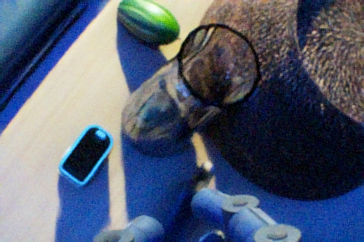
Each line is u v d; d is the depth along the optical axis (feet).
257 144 1.783
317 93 1.580
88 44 1.906
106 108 1.876
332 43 1.670
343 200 2.070
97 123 1.856
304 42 1.644
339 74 1.650
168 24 1.813
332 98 1.623
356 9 1.732
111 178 1.830
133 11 1.842
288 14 1.628
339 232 2.036
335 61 1.660
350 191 2.005
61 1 2.748
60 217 1.753
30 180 1.750
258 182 1.931
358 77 1.677
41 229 1.727
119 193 1.827
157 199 1.860
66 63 1.868
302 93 1.617
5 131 1.771
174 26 1.824
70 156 1.702
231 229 0.685
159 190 1.869
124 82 1.915
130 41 1.954
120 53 1.933
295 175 1.810
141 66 1.945
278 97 1.665
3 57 2.558
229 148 1.889
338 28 1.692
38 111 1.806
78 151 1.712
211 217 0.736
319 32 1.666
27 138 1.776
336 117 1.601
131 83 1.921
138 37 1.966
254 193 1.967
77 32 3.094
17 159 1.752
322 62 1.645
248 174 1.928
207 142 1.956
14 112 2.895
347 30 1.699
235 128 1.817
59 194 1.769
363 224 2.075
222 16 1.853
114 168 1.840
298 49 1.583
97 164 1.721
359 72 1.677
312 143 1.688
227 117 1.818
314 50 1.642
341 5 1.717
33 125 1.791
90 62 1.894
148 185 1.862
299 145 1.715
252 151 1.817
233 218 0.690
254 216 0.667
